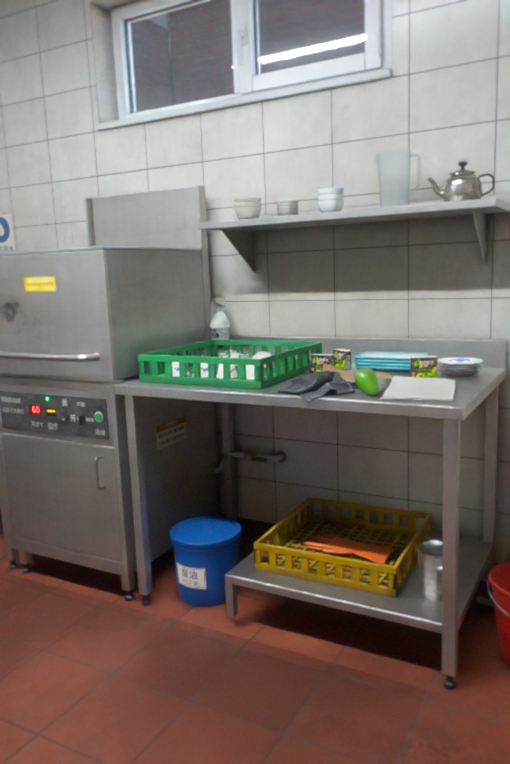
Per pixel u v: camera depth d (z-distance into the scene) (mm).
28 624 2363
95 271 2272
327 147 2533
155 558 2580
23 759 1705
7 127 3332
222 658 2107
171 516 2661
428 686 1930
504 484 2417
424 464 2554
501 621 1998
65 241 3270
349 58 2518
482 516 2477
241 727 1788
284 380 2248
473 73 2241
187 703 1896
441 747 1688
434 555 2098
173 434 2642
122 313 2342
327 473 2768
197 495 2821
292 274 2694
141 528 2400
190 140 2824
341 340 2622
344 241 2562
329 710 1842
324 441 2750
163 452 2592
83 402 2395
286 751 1694
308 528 2594
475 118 2260
